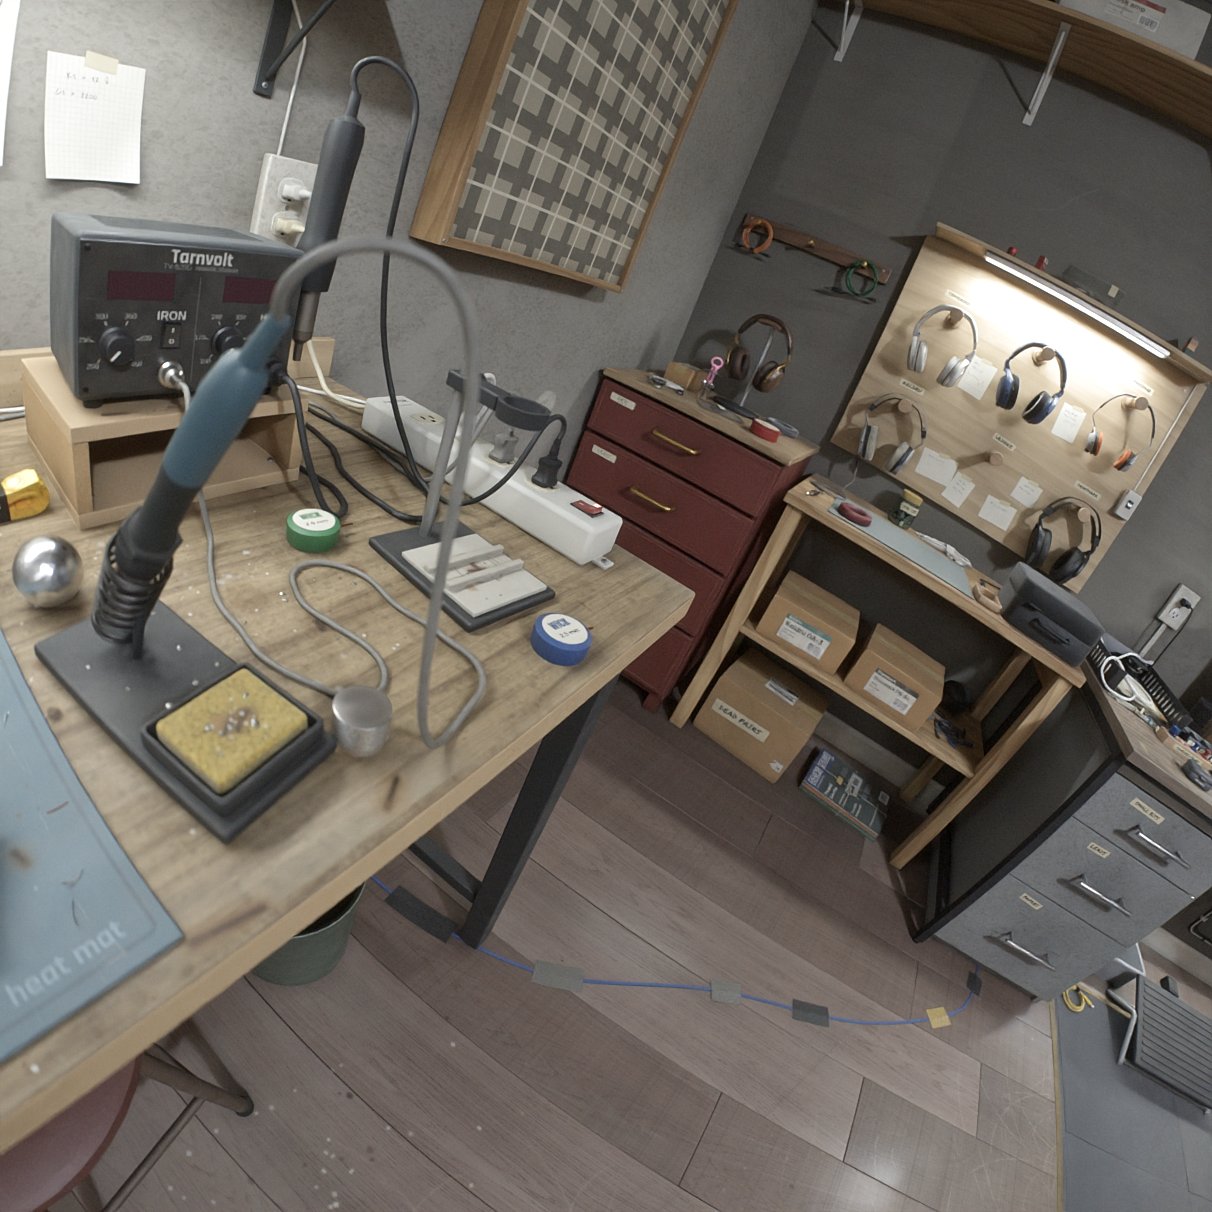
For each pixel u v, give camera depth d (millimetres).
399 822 261
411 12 516
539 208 843
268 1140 557
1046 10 791
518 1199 601
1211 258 923
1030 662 1464
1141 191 962
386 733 286
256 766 231
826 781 1627
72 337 279
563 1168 657
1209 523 1103
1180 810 848
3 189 321
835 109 1266
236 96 439
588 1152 687
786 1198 675
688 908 1162
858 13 1127
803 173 1376
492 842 1150
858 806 1574
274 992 736
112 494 353
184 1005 164
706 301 1644
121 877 178
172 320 323
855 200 1337
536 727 358
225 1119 556
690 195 1281
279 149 509
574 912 1073
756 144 1381
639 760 1508
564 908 1074
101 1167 434
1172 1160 753
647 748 1557
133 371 320
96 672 238
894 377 1425
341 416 643
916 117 1175
